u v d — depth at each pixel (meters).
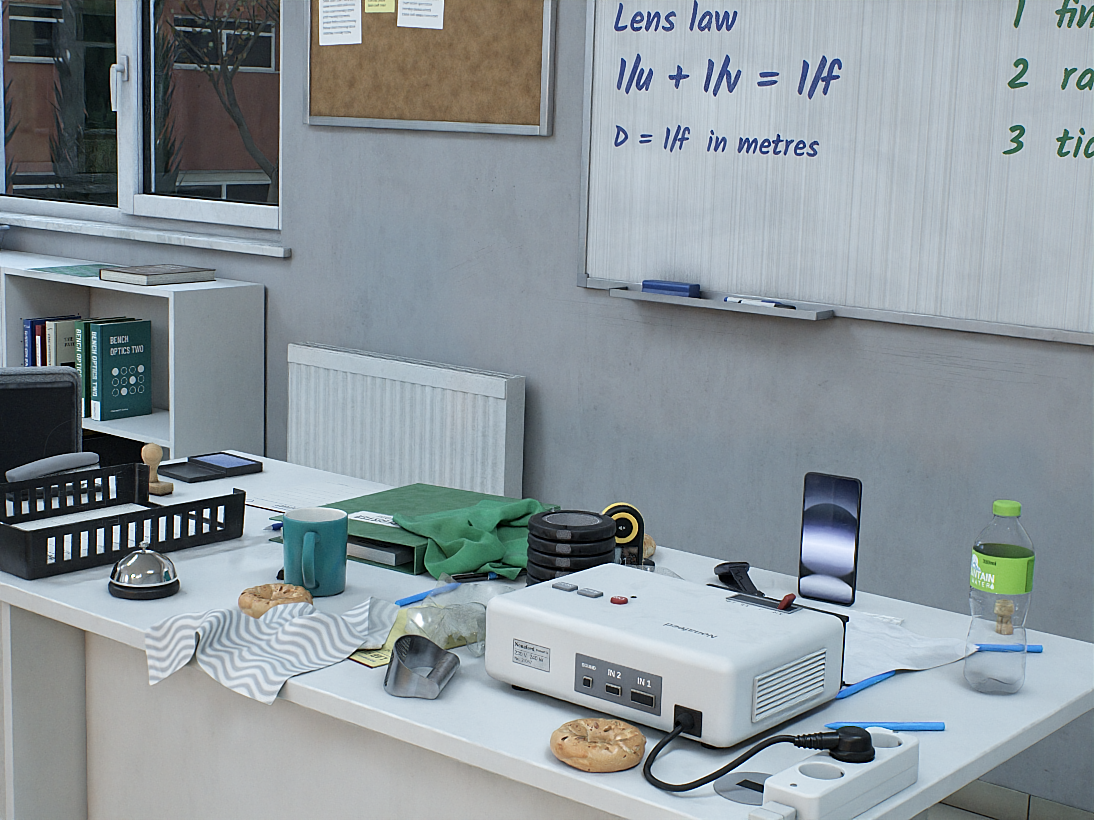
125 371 4.748
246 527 2.479
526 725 1.728
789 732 1.732
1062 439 3.270
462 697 1.803
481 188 4.113
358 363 4.298
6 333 4.875
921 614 2.156
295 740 2.062
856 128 3.452
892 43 3.382
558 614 1.770
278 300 4.606
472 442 4.089
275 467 2.883
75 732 2.319
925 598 3.489
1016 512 1.842
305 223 4.507
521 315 4.078
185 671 2.181
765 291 3.628
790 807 1.474
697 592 1.861
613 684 1.721
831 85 3.477
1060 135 3.190
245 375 4.607
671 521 3.869
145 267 4.648
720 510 3.782
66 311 5.018
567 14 3.895
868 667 1.930
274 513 2.567
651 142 3.769
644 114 3.773
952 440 3.413
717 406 3.756
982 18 3.260
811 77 3.503
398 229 4.299
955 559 3.438
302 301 4.547
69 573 2.215
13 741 2.245
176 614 2.057
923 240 3.387
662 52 3.725
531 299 4.053
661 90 3.737
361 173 4.359
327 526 2.129
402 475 4.253
